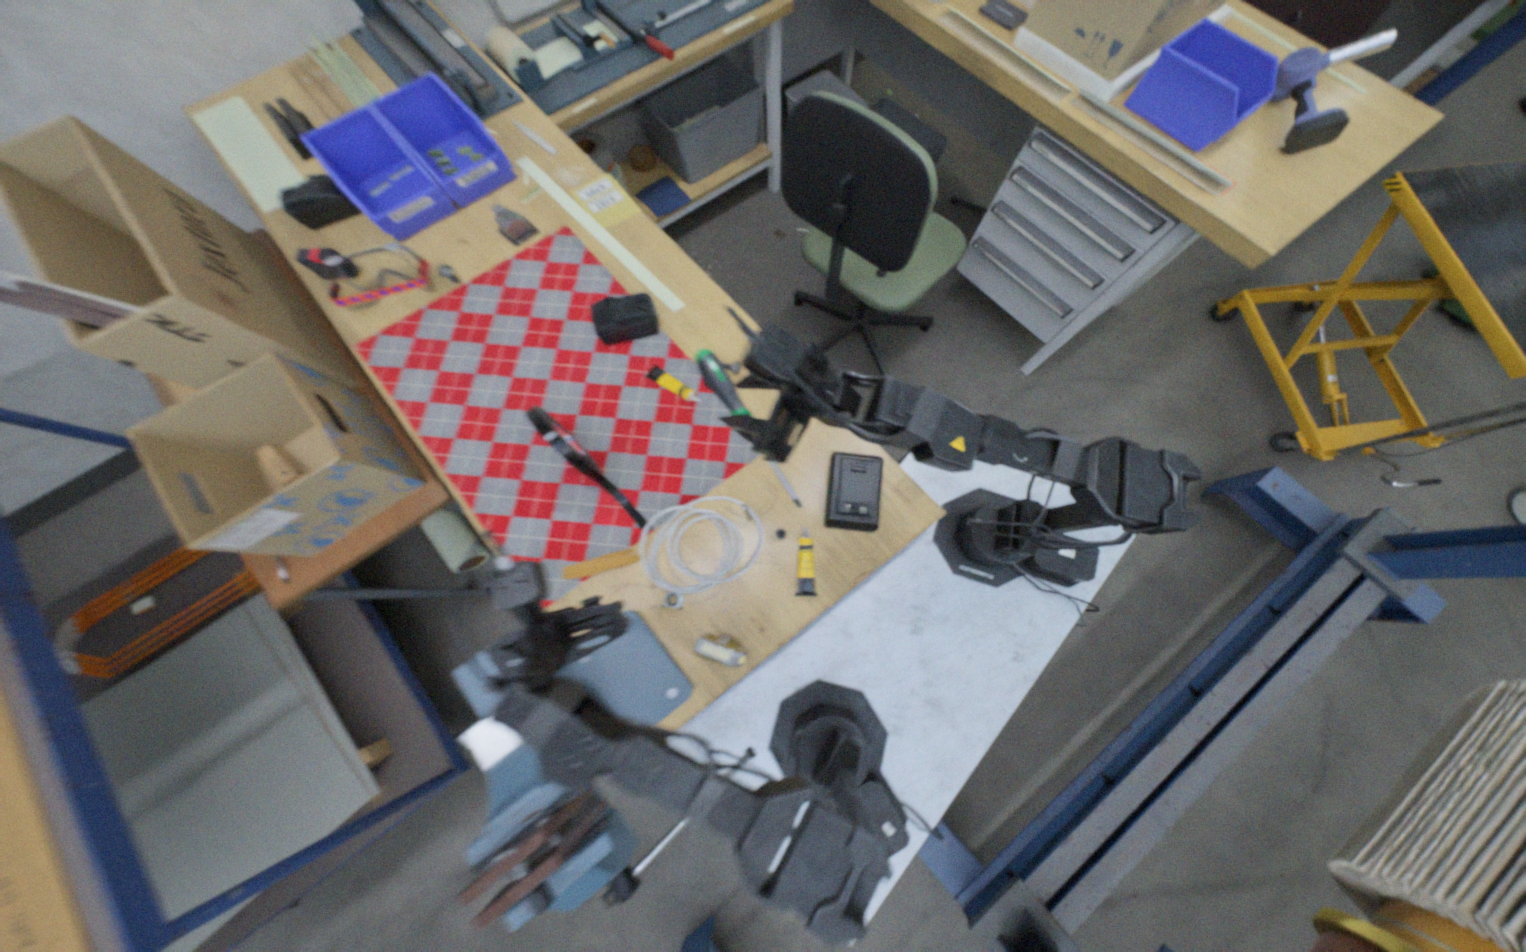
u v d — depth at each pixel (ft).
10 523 5.342
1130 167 3.480
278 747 3.779
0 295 2.164
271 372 2.812
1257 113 3.551
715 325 3.058
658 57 4.441
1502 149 7.024
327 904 4.471
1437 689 4.927
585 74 4.361
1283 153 3.437
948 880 3.919
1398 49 6.055
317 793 3.685
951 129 7.226
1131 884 4.465
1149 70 3.322
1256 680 3.964
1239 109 3.432
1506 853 1.839
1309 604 4.136
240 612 4.083
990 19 3.860
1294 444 5.437
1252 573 5.282
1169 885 4.461
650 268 3.191
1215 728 4.033
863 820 1.352
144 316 2.348
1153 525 1.562
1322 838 4.559
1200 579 5.268
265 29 3.702
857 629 2.833
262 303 3.032
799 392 1.473
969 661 2.776
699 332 3.044
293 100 3.671
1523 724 2.140
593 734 1.263
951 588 2.897
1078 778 4.100
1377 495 5.527
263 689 3.904
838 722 2.448
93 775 2.230
